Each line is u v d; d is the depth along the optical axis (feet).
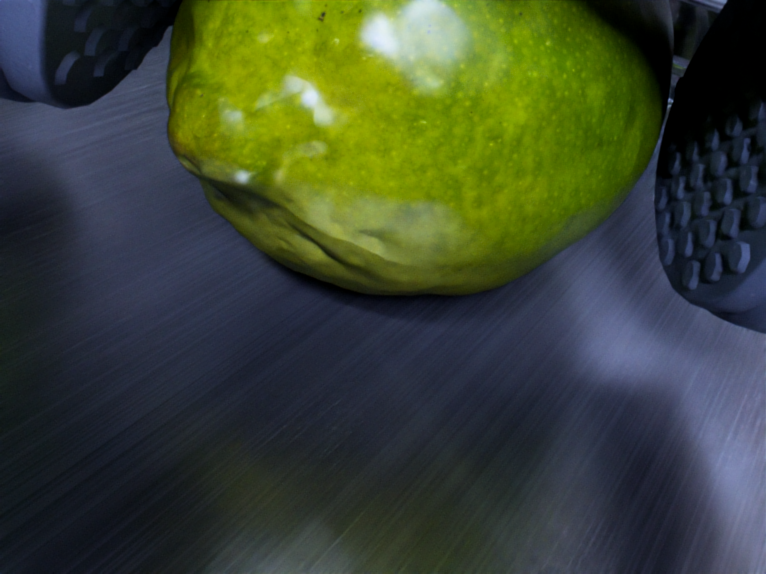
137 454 0.223
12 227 0.302
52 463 0.216
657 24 0.285
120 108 0.401
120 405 0.237
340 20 0.215
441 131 0.215
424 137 0.215
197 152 0.210
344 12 0.216
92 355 0.253
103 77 0.233
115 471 0.217
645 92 0.273
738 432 0.274
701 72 0.311
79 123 0.380
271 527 0.211
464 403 0.263
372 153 0.216
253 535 0.208
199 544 0.203
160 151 0.371
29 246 0.294
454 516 0.224
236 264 0.307
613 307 0.326
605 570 0.217
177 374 0.252
